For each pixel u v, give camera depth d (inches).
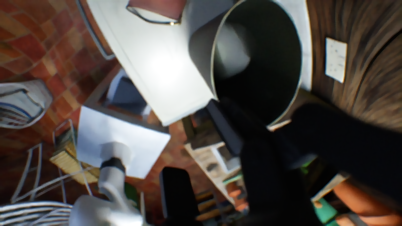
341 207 20.40
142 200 78.43
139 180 77.71
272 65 13.38
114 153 21.80
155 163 73.70
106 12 13.94
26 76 35.60
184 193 3.29
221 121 2.42
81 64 42.72
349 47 10.85
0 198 57.55
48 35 33.05
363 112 11.68
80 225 9.99
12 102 34.73
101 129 22.00
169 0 14.72
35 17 29.84
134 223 13.62
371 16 8.57
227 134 2.17
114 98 42.08
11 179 53.63
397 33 8.37
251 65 16.41
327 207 18.96
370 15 8.59
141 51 17.26
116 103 42.98
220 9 17.35
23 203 22.08
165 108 21.87
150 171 75.89
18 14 28.93
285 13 7.81
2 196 57.27
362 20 8.97
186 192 3.35
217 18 8.71
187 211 2.83
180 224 2.47
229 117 2.52
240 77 17.50
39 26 30.98
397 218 10.78
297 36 8.81
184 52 18.80
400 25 8.03
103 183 16.46
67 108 47.39
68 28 35.42
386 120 10.37
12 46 31.42
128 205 15.63
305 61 20.41
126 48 16.57
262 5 8.22
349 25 9.87
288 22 8.45
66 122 49.61
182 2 15.19
